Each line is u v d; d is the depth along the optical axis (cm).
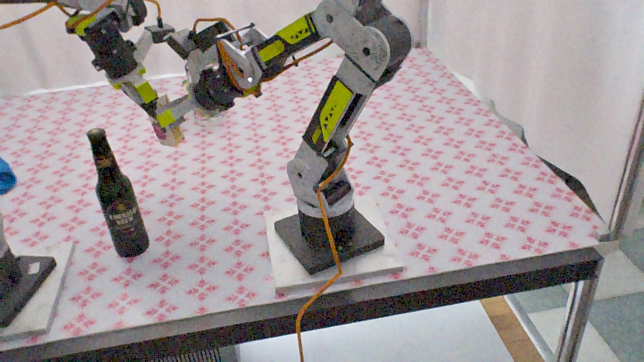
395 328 151.7
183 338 81.6
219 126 135.7
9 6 149.5
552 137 110.7
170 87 158.2
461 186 107.9
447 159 116.6
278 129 132.5
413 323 152.9
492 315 183.5
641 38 82.3
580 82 100.3
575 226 95.7
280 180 113.5
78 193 113.8
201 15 159.5
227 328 82.5
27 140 135.3
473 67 147.3
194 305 85.1
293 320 84.1
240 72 83.5
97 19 89.4
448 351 144.2
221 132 132.9
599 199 98.2
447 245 93.4
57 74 159.8
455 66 154.6
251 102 146.4
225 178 115.4
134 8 93.9
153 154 125.8
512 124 174.1
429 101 140.6
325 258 87.9
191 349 83.0
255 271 90.7
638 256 203.2
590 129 101.1
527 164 113.2
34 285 87.2
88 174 120.0
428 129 128.2
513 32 120.4
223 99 92.0
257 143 127.3
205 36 86.9
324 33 69.6
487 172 111.5
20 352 79.6
